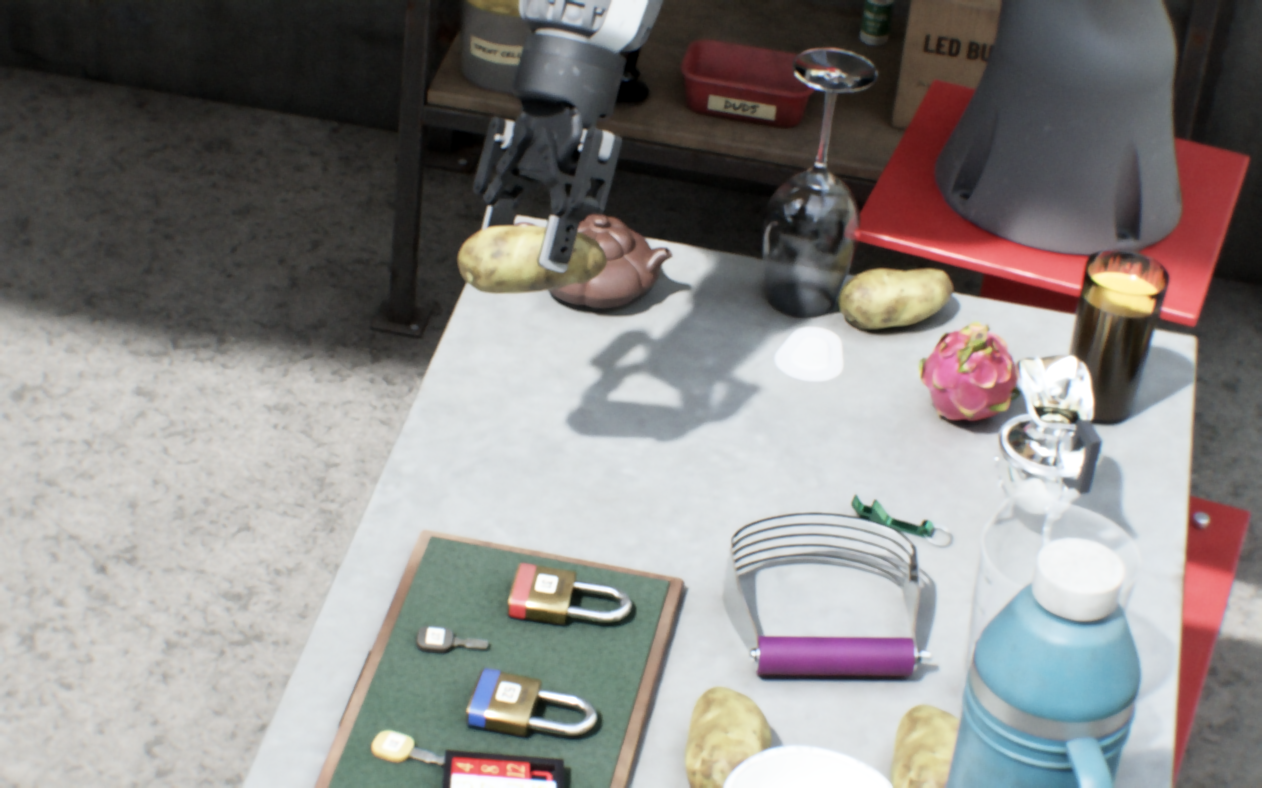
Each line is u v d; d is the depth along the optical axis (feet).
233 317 11.174
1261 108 11.623
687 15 11.321
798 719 6.748
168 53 12.431
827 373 7.934
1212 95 11.489
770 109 10.594
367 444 10.580
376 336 11.157
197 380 10.809
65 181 11.878
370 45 12.228
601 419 7.662
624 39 6.897
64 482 10.223
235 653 9.557
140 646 9.539
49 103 12.389
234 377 10.847
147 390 10.727
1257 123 11.664
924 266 11.946
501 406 7.669
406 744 6.457
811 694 6.826
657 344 7.977
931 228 9.007
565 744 6.537
